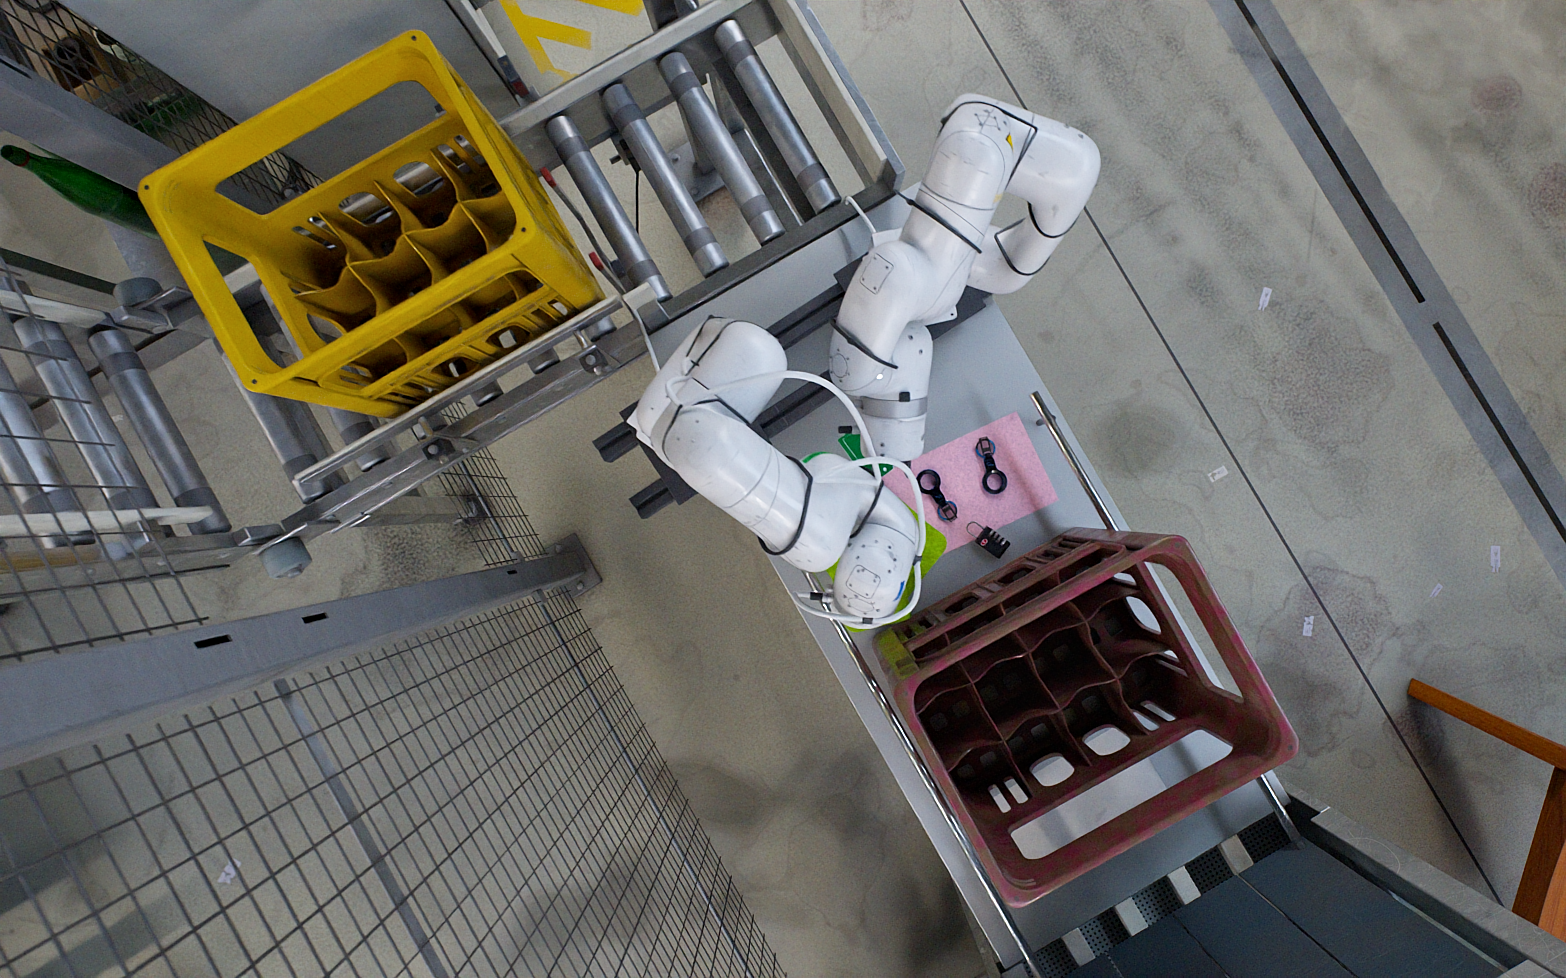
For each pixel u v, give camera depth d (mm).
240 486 1950
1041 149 796
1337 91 1985
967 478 1306
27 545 1945
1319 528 1947
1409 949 960
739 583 1942
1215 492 1950
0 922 1913
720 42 1343
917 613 1285
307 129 1013
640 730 1778
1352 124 1982
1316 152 1980
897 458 914
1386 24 1991
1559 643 1937
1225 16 1992
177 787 1924
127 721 658
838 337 842
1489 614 1939
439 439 1229
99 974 1908
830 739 1929
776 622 1938
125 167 1083
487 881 1916
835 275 1273
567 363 1315
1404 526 1947
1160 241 1972
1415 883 1020
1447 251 1971
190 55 1221
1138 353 1962
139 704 642
